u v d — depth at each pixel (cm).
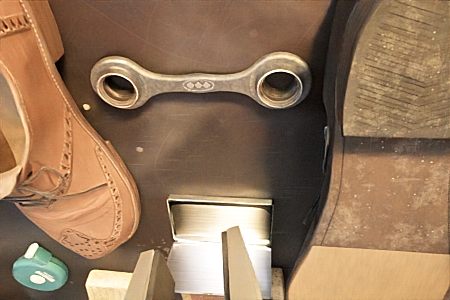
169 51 28.1
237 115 31.2
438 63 17.2
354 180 22.9
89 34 27.8
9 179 24.3
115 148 34.7
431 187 22.7
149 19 26.7
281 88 29.2
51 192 28.3
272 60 26.4
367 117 18.8
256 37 26.8
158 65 28.9
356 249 24.7
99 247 36.7
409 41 16.8
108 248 37.3
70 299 53.1
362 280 26.6
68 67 29.7
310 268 26.3
